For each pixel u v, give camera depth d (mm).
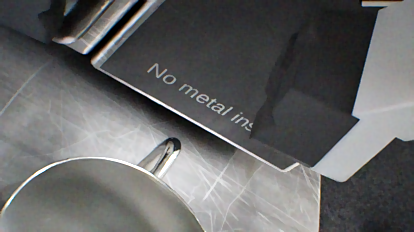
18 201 266
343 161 91
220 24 289
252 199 380
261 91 322
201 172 364
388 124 82
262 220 379
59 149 314
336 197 1901
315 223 405
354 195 1956
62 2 90
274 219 385
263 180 392
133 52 309
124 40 304
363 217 1943
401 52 83
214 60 308
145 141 348
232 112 337
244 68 310
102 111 338
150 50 307
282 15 281
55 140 314
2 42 316
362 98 83
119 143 337
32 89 317
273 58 303
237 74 314
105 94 344
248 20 286
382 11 90
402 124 81
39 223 279
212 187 365
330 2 90
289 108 86
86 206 277
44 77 324
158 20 291
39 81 321
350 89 85
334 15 89
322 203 1853
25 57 321
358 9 91
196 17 287
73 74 336
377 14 92
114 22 296
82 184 256
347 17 90
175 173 352
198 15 286
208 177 366
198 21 289
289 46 99
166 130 360
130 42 304
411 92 78
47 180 250
